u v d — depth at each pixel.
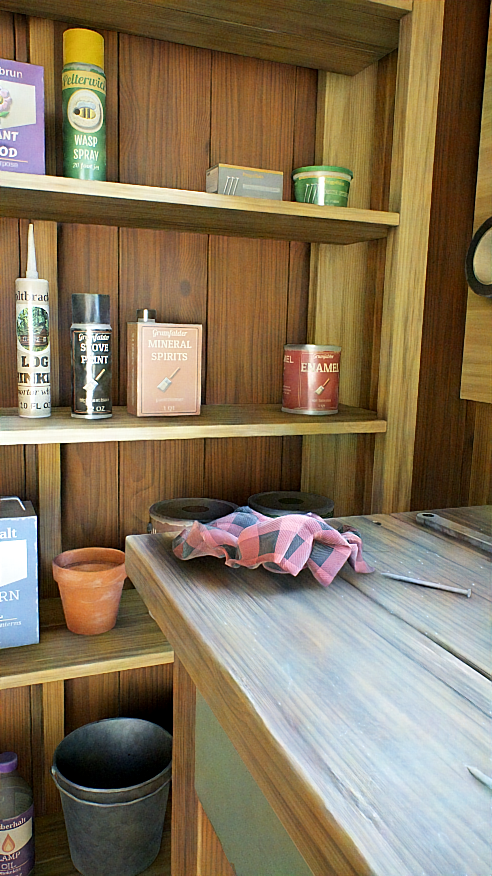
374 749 0.337
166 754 1.335
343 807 0.295
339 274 1.443
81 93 1.043
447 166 1.276
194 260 1.445
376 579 0.568
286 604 0.512
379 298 1.374
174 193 1.002
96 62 1.049
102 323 1.108
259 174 1.162
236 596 0.524
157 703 1.577
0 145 1.015
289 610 0.501
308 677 0.405
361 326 1.528
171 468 1.500
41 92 1.028
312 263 1.445
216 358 1.498
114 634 1.175
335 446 1.552
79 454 1.420
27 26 1.230
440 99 1.288
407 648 0.446
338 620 0.486
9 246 1.308
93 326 1.100
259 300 1.513
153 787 1.208
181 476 1.511
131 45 1.332
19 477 1.383
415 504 1.404
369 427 1.190
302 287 1.547
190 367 1.188
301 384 1.256
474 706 0.378
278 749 0.338
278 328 1.541
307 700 0.380
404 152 1.131
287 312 1.546
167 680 1.578
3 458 1.366
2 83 1.003
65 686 1.489
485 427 1.088
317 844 0.300
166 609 0.529
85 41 1.035
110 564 1.242
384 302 1.199
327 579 0.530
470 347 1.087
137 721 1.380
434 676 0.410
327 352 1.248
